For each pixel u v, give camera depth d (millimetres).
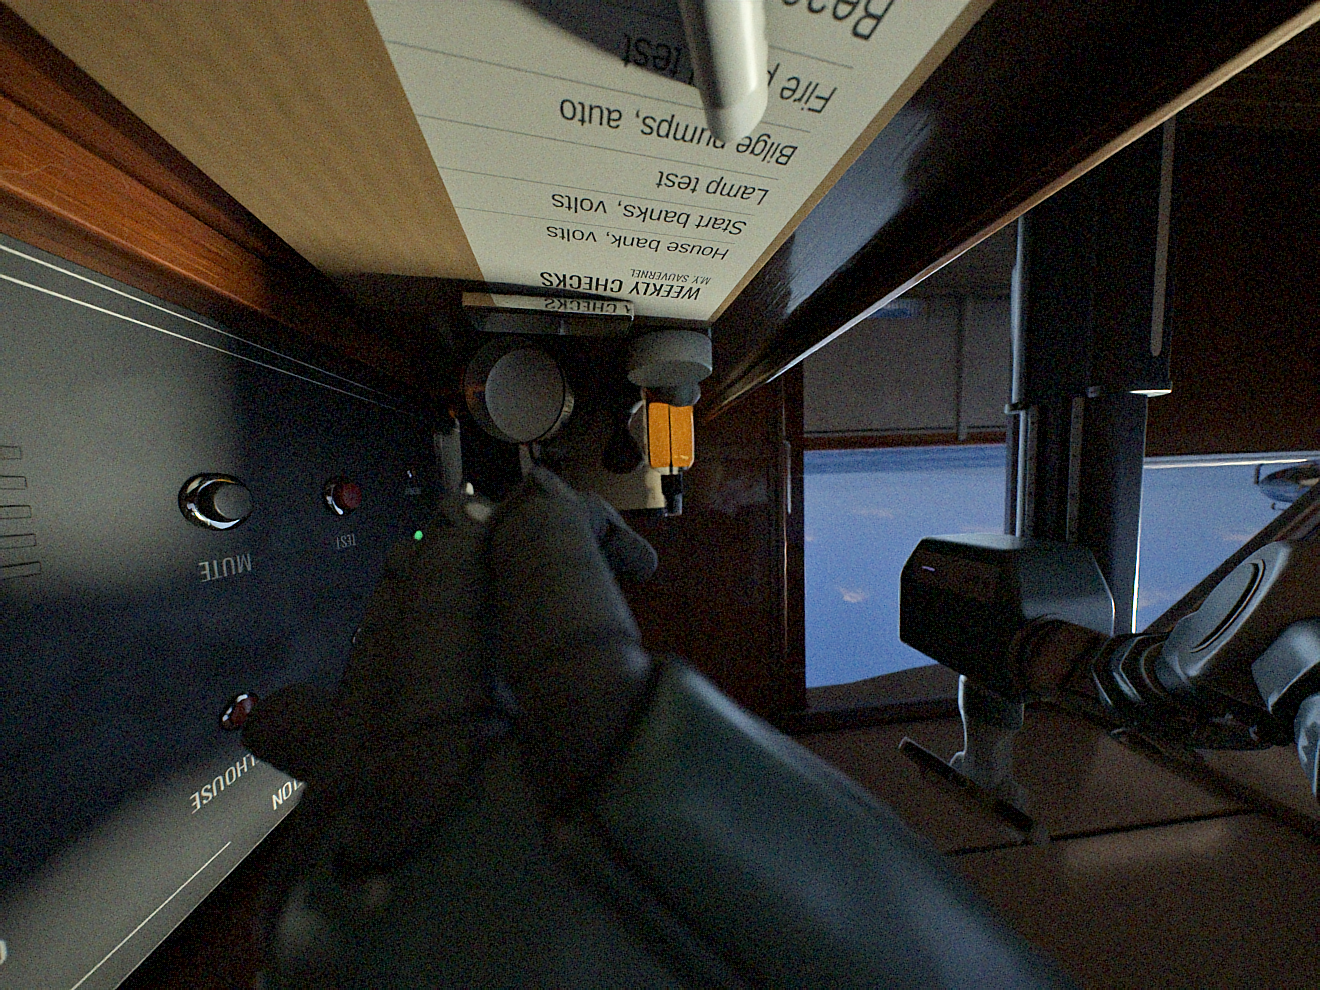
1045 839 462
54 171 103
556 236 153
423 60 89
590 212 140
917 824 793
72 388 114
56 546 109
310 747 75
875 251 179
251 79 91
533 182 125
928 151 124
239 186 123
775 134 110
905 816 811
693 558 1004
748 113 90
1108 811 806
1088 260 494
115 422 123
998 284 1858
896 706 1132
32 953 101
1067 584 481
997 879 687
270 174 119
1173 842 739
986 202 133
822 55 90
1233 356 1115
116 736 120
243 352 168
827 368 1934
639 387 418
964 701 568
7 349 102
